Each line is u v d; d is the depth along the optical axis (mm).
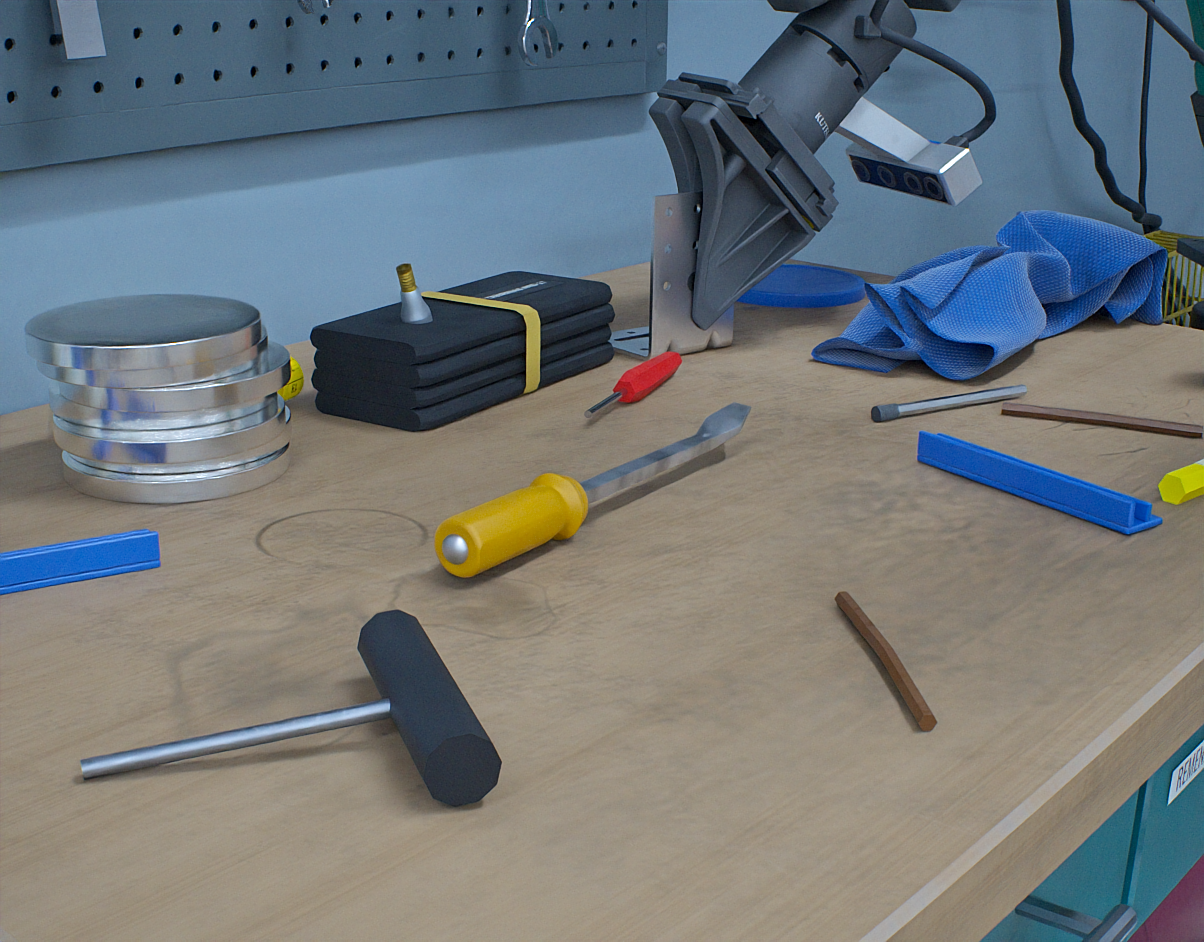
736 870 433
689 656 561
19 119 780
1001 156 1623
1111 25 1775
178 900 413
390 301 1026
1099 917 658
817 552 655
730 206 922
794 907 416
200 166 893
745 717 518
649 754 495
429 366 792
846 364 930
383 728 507
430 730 460
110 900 411
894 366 930
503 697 530
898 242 1496
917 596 613
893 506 708
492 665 552
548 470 747
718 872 432
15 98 777
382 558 642
